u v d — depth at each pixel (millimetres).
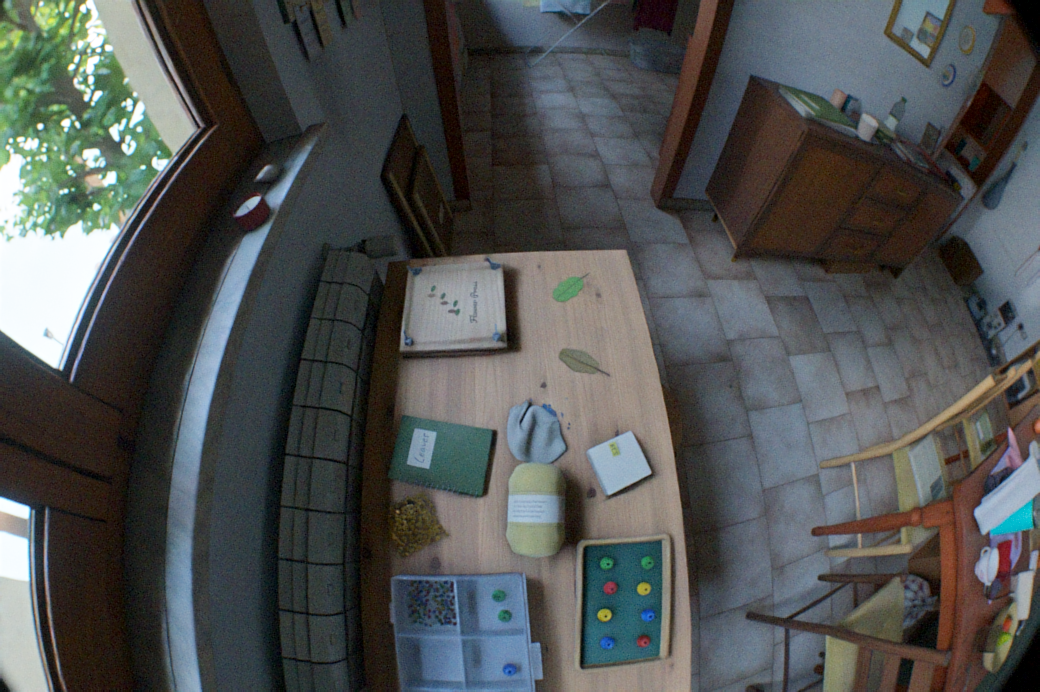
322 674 328
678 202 1755
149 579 215
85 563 154
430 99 1246
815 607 839
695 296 1529
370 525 494
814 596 864
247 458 427
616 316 654
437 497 516
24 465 115
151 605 200
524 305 671
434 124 1355
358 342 619
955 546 339
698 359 1383
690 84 1186
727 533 1052
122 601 188
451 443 546
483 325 617
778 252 1438
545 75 2689
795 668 722
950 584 302
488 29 2779
